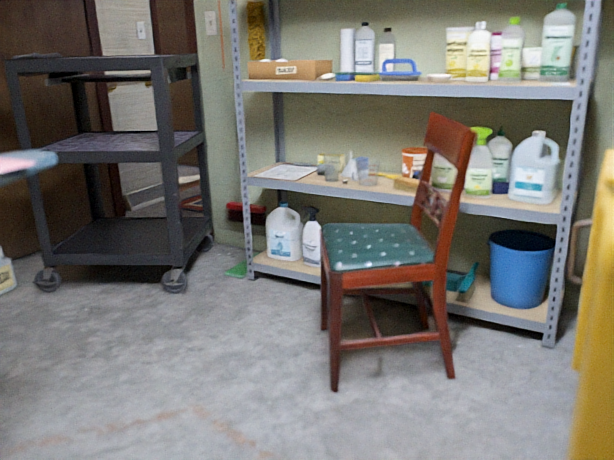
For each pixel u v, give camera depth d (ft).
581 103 5.647
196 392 5.919
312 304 7.830
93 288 8.520
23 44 9.284
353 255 5.579
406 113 7.780
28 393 5.972
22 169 3.627
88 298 8.187
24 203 9.670
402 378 6.074
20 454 5.079
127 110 12.162
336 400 5.731
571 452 1.925
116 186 11.707
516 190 6.508
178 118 16.390
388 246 5.743
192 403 5.739
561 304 7.071
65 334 7.178
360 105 8.092
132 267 9.289
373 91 6.736
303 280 8.152
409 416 5.461
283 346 6.770
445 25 7.168
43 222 7.958
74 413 5.628
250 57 8.489
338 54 8.028
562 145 6.897
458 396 5.747
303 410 5.588
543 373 6.102
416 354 6.529
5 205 9.354
